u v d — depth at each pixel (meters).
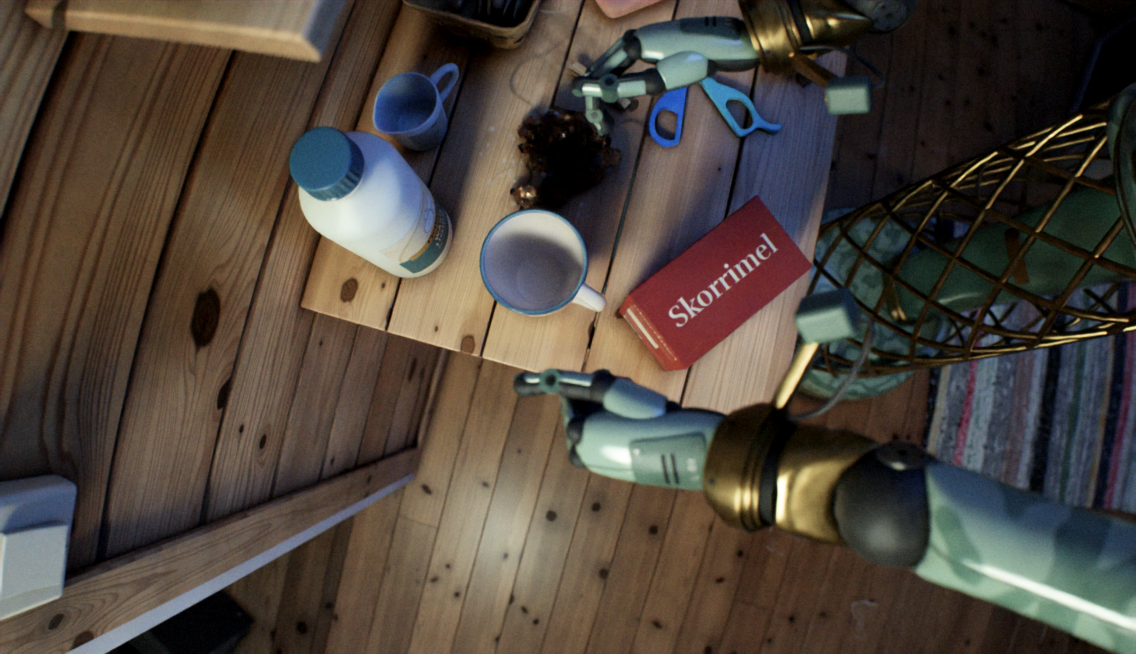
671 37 0.385
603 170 0.626
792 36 0.362
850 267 1.147
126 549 0.410
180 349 0.440
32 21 0.234
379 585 1.300
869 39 1.374
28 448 0.300
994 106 1.350
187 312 0.439
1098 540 0.179
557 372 0.348
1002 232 0.768
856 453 0.261
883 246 1.148
